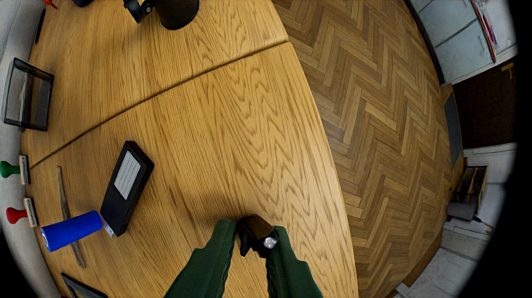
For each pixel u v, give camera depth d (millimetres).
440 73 1004
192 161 100
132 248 83
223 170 99
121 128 104
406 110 986
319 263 81
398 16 1199
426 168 856
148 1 92
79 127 104
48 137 100
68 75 117
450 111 951
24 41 116
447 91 1010
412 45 1125
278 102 107
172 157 100
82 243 76
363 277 691
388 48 1107
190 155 101
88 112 107
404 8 1236
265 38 117
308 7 1176
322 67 1067
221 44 117
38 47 137
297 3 1183
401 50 1107
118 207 82
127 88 111
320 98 1022
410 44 1127
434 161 858
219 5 125
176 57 115
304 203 93
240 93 109
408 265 622
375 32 1139
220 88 110
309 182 96
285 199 94
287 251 52
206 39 118
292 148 101
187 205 94
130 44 120
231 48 116
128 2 77
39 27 144
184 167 99
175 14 108
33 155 92
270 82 110
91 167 96
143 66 115
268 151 101
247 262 84
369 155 929
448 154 847
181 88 110
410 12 1230
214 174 98
